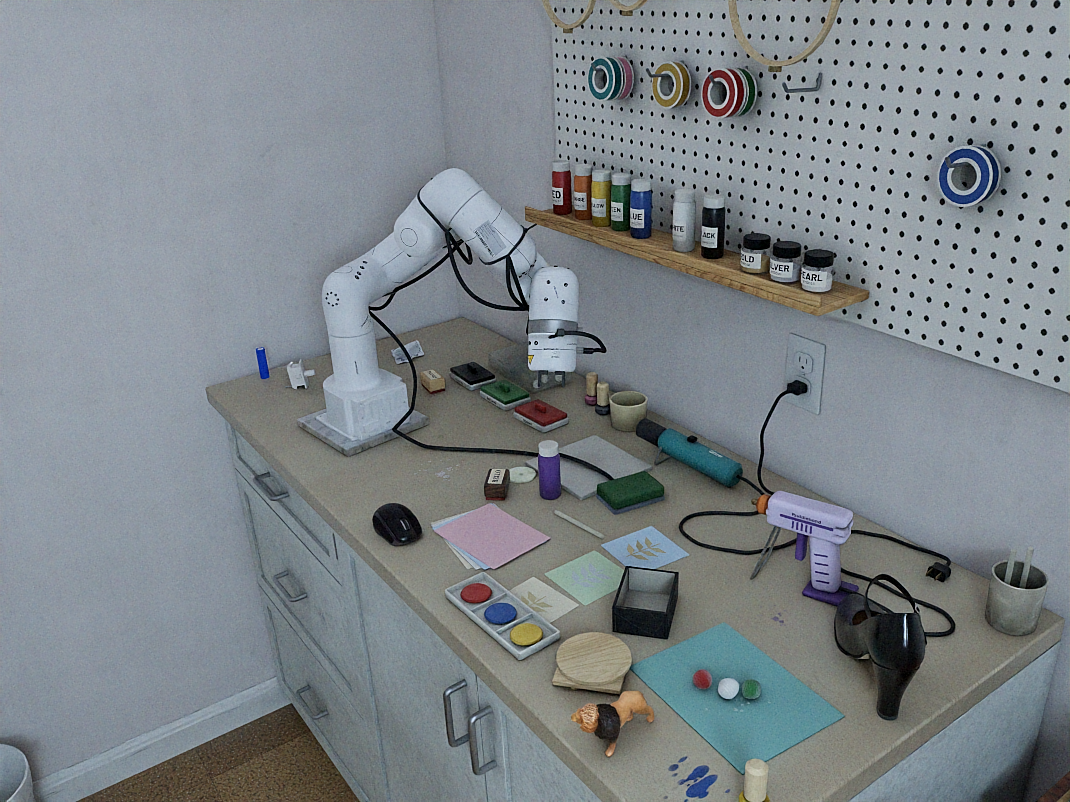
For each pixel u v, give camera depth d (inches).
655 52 58.09
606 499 57.78
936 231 45.98
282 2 72.70
